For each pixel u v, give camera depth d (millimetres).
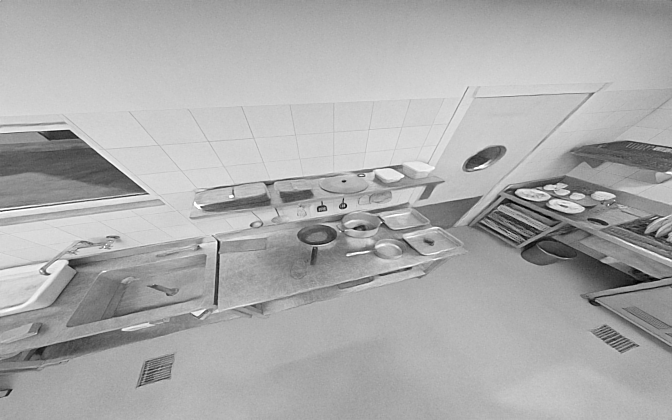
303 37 666
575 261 2141
